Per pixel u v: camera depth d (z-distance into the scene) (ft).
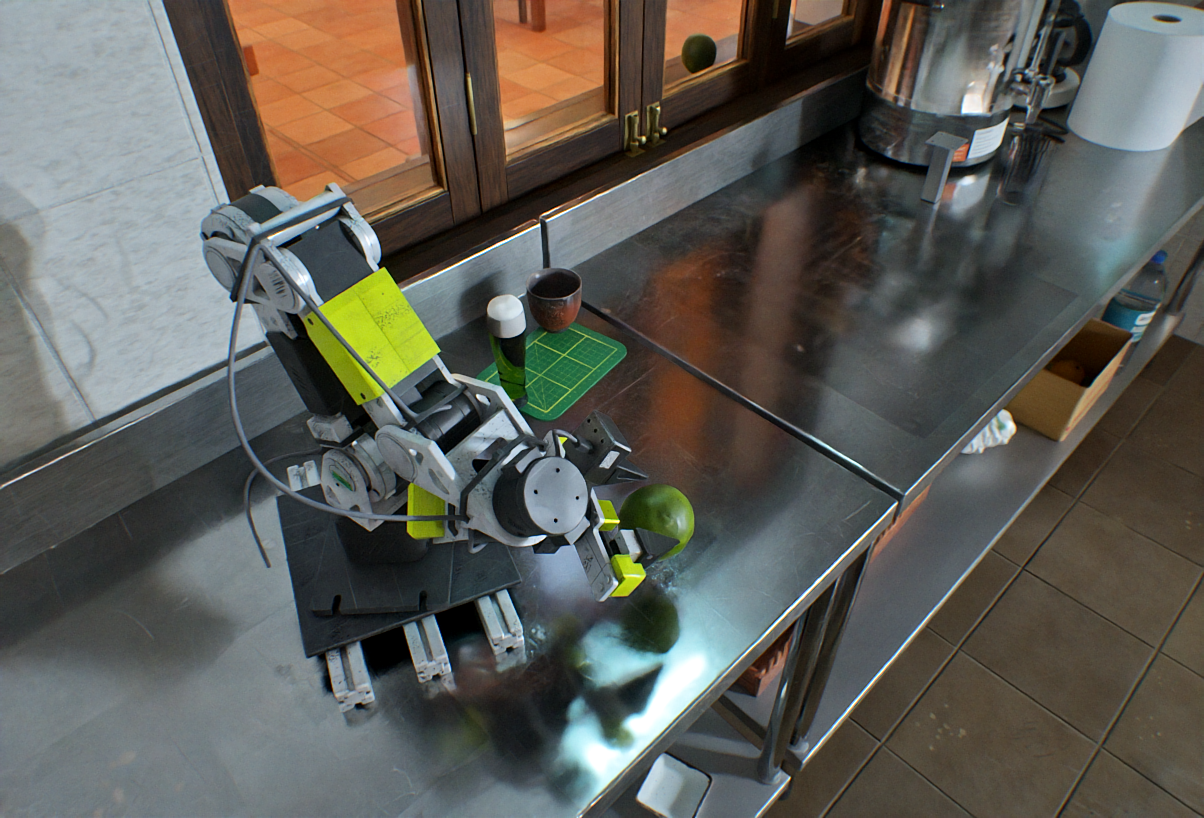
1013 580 6.239
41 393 2.711
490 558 2.658
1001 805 5.016
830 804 5.044
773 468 3.098
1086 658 5.738
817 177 4.789
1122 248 4.188
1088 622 5.951
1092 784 5.099
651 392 3.423
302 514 2.803
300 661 2.525
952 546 5.660
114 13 2.344
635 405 3.366
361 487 2.333
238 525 2.926
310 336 2.017
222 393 3.052
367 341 1.982
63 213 2.500
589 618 2.628
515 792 2.226
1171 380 7.904
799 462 3.118
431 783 2.246
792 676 3.756
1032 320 3.751
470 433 2.114
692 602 2.667
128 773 2.273
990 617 5.996
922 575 5.487
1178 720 5.396
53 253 2.534
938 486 6.067
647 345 3.711
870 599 5.355
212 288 2.960
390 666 2.510
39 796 2.230
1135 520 6.636
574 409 3.353
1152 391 7.780
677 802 4.399
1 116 2.274
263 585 2.735
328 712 2.401
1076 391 6.065
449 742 2.331
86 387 2.809
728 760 4.588
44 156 2.392
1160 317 7.546
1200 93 4.976
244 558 2.818
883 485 3.045
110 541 2.879
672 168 4.295
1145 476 6.988
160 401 2.929
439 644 2.450
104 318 2.740
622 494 3.013
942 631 5.916
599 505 2.264
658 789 4.452
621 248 4.247
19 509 2.717
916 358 3.562
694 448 3.181
